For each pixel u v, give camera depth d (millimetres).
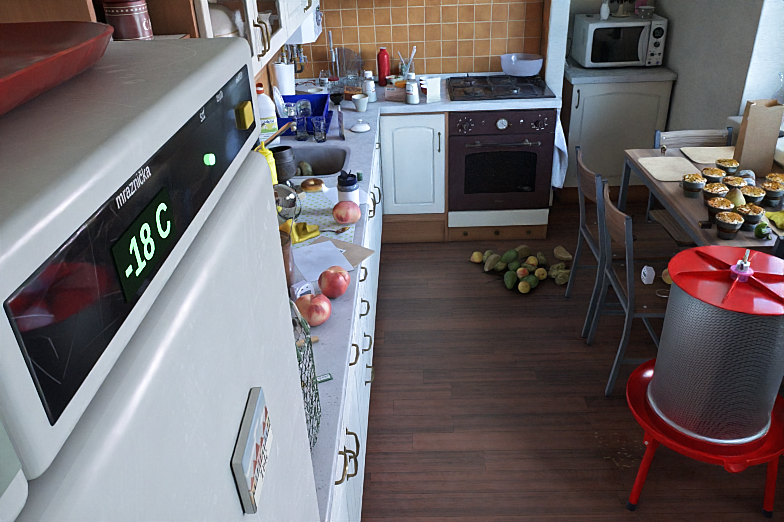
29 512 159
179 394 236
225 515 288
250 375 337
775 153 2755
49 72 250
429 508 2182
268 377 378
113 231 195
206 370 267
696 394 1935
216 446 278
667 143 3095
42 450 157
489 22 3815
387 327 3131
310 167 2910
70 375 168
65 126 220
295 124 2728
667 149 3033
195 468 251
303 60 3762
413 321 3168
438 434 2485
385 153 3624
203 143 281
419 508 2183
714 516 2111
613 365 2579
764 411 1884
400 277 3549
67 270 168
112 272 193
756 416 1878
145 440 206
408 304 3305
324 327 1657
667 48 4008
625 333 2480
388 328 3124
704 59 3509
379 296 3384
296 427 460
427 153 3620
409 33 3852
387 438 2477
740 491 2195
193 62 308
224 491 287
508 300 3303
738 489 2202
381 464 2362
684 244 2910
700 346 1817
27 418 151
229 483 295
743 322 1717
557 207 4279
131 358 215
